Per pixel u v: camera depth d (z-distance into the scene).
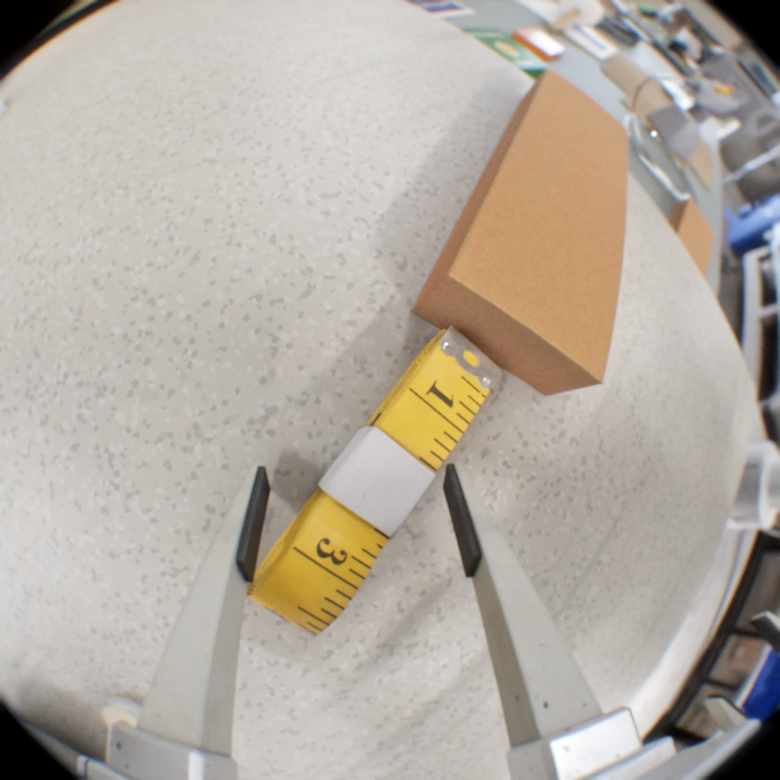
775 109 0.173
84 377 0.092
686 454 0.165
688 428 0.168
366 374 0.120
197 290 0.108
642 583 0.143
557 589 0.128
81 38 0.094
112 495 0.090
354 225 0.127
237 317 0.110
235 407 0.106
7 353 0.081
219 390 0.106
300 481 0.109
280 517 0.105
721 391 0.189
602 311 0.114
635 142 0.363
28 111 0.083
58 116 0.092
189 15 0.121
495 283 0.102
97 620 0.079
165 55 0.114
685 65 1.026
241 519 0.079
